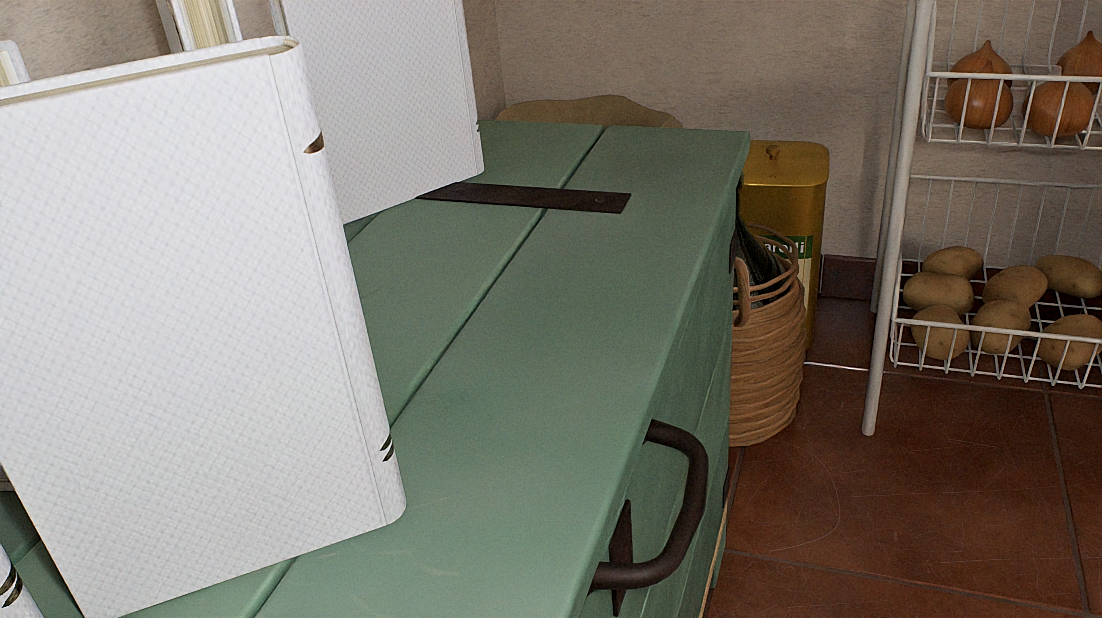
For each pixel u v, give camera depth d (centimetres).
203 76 29.0
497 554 39.2
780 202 120.8
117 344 32.1
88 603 36.8
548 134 80.3
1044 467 109.3
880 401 122.5
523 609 36.6
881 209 135.9
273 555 39.3
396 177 69.2
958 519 103.6
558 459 44.0
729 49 130.4
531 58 141.0
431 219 67.7
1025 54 118.2
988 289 119.3
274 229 32.4
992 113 94.7
